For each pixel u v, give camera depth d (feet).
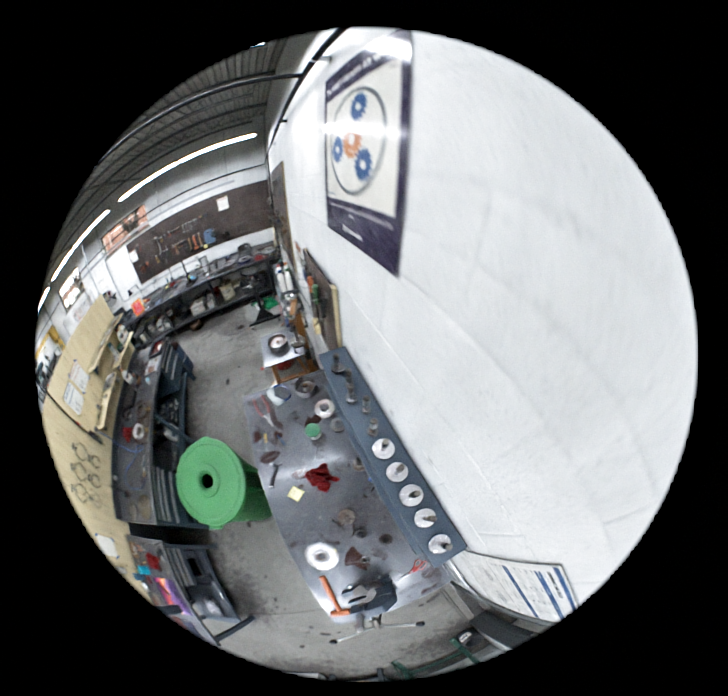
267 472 3.661
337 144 1.192
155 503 2.399
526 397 0.699
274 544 4.312
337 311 2.947
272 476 3.549
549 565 0.394
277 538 4.486
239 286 11.825
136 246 6.756
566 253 0.370
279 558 3.974
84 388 1.871
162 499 2.827
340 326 3.195
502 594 0.744
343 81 0.561
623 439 0.249
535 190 0.351
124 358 4.611
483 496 1.094
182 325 10.441
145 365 5.294
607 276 0.263
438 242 0.884
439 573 2.230
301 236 3.940
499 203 0.502
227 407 7.608
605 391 0.344
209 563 2.757
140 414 3.737
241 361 9.295
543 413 0.618
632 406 0.229
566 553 0.330
